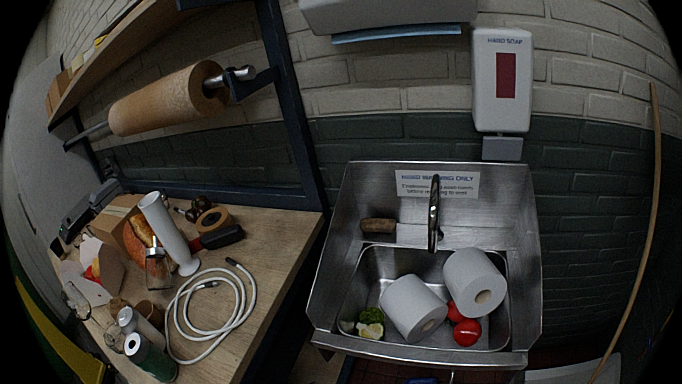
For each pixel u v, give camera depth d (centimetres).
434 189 49.4
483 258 54.7
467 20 36.3
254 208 85.0
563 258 66.3
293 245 68.3
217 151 84.1
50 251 83.0
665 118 30.9
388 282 74.0
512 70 38.6
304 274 67.7
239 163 83.8
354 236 73.2
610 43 32.5
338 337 49.6
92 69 48.0
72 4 61.6
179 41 63.9
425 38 48.7
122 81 80.9
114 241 67.0
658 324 32.0
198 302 55.9
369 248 69.5
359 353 46.4
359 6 38.0
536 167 55.8
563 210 58.3
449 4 34.3
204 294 57.9
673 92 24.7
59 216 100.0
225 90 53.4
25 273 77.7
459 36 46.3
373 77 56.8
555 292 75.1
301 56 58.8
